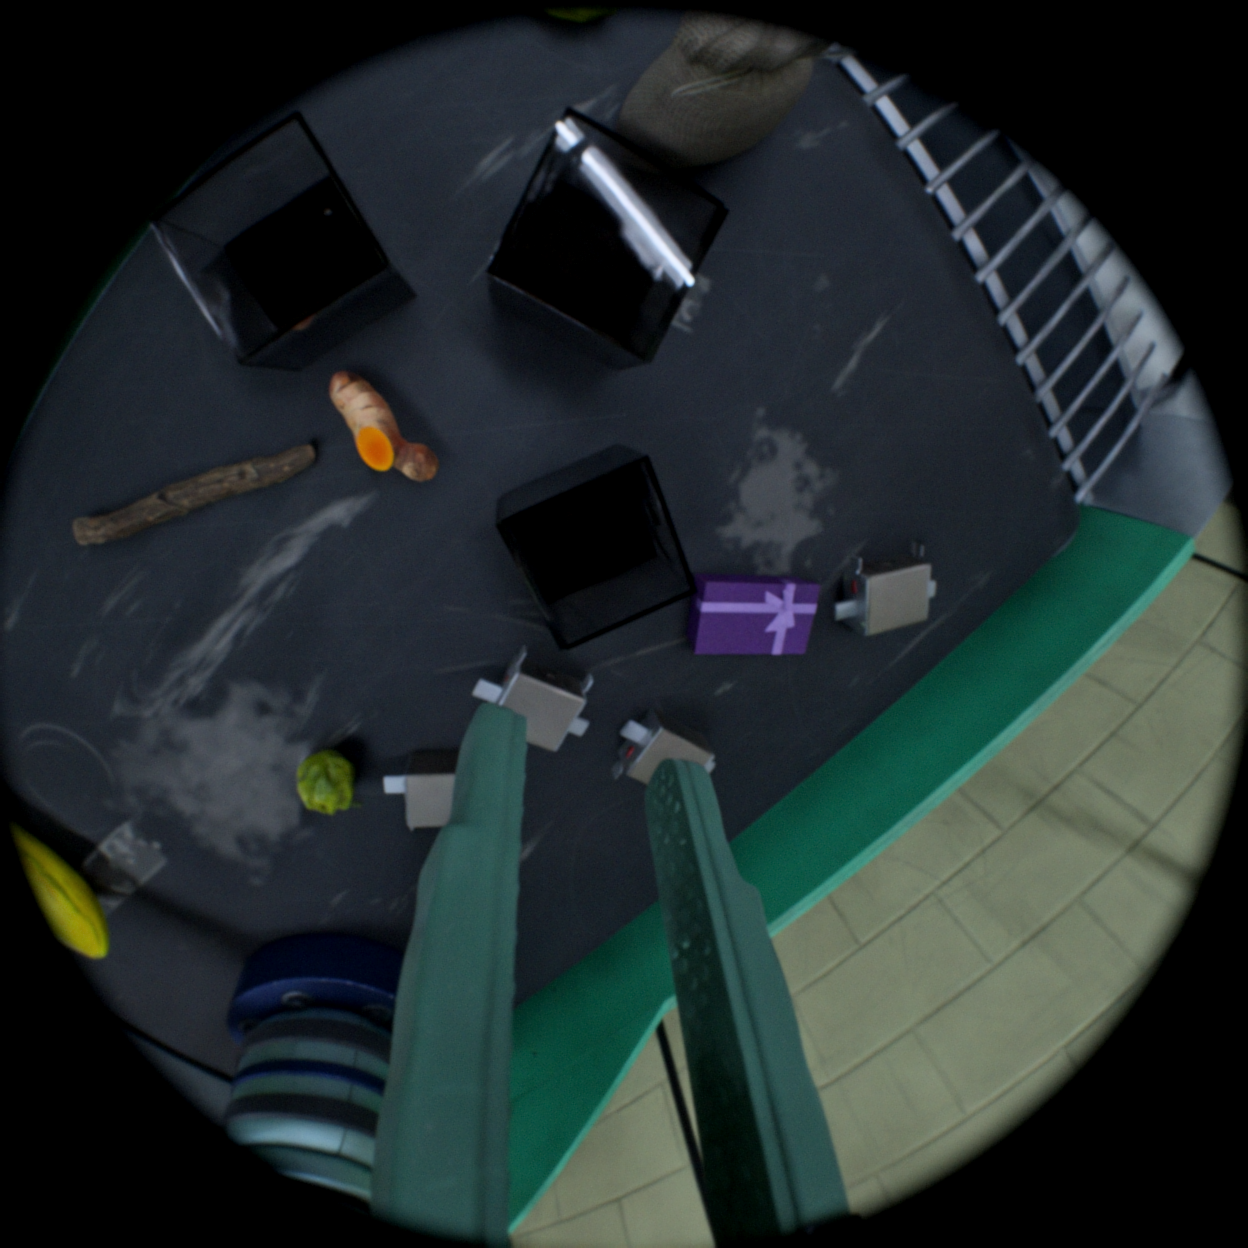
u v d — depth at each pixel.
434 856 0.092
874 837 0.399
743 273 0.300
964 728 0.402
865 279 0.312
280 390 0.280
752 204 0.286
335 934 0.435
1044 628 0.403
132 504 0.286
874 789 0.425
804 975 1.217
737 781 0.449
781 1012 0.092
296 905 0.419
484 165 0.256
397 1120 0.057
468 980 0.074
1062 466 0.403
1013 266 0.443
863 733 0.467
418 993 0.070
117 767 0.345
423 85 0.233
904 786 0.408
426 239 0.266
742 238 0.292
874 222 0.299
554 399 0.310
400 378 0.291
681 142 0.230
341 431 0.295
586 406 0.315
